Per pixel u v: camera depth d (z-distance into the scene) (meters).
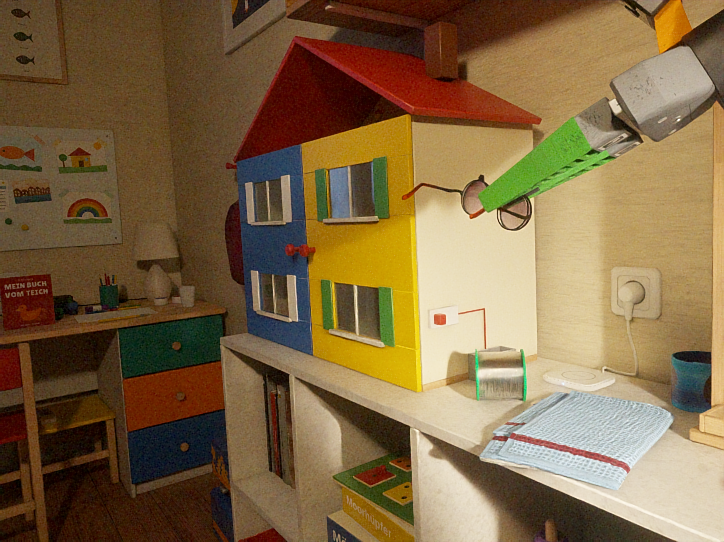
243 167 1.357
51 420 2.303
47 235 2.600
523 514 0.922
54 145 2.598
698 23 0.814
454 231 0.914
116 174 2.756
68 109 2.636
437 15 1.223
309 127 1.368
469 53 1.178
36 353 2.533
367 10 1.158
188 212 2.772
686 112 0.374
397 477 1.089
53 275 2.632
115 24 2.734
